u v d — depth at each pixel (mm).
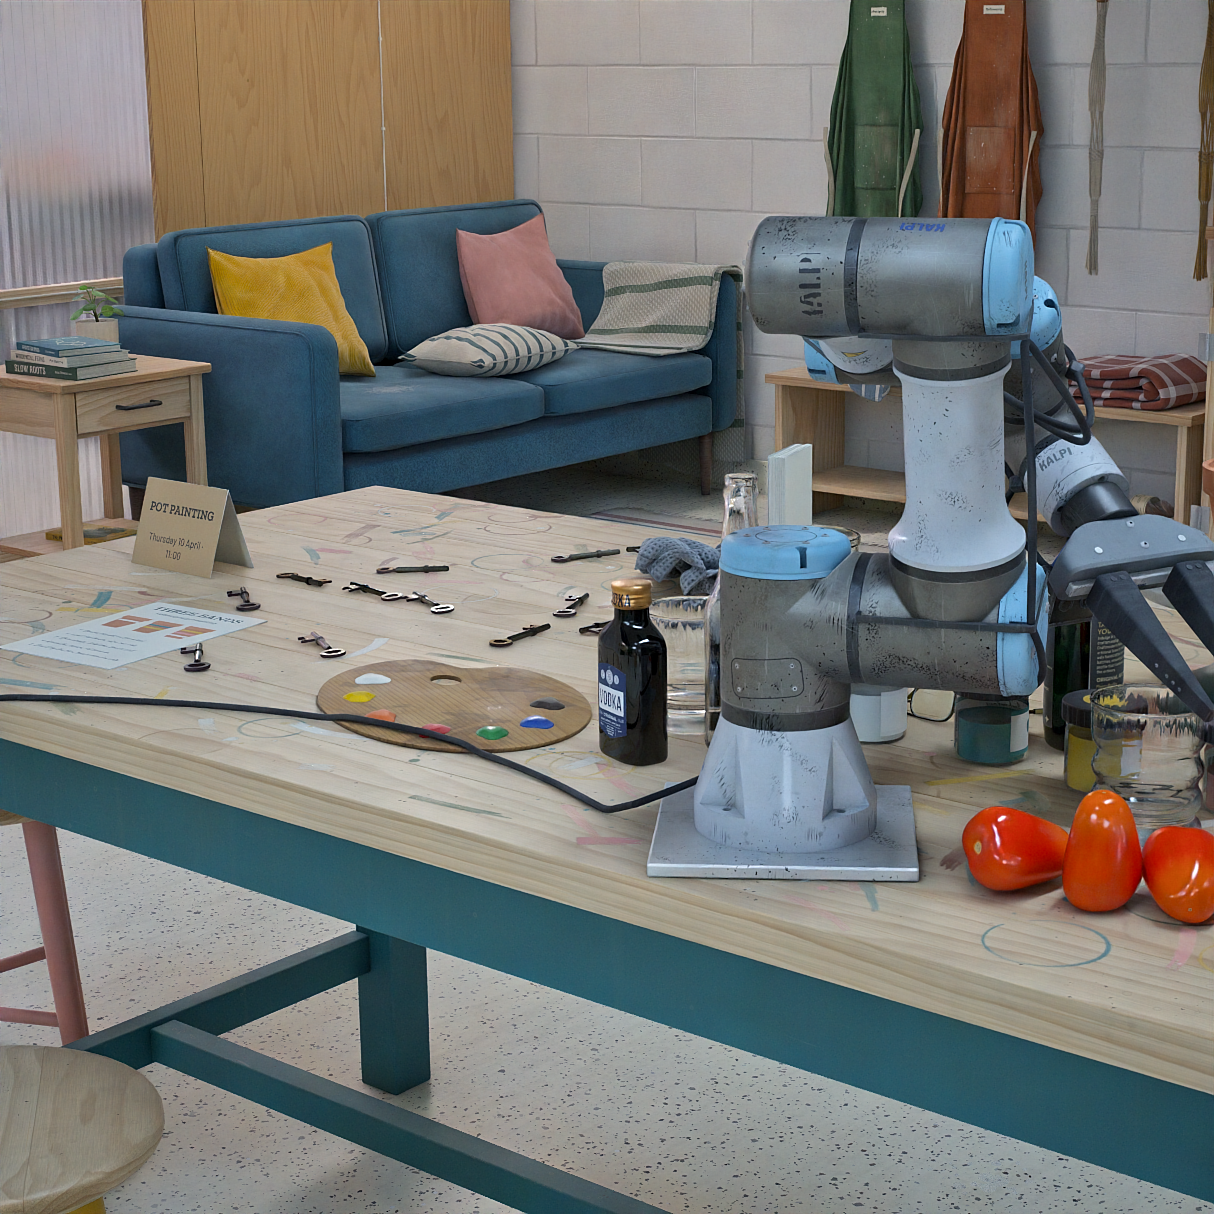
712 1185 2772
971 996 1429
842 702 1619
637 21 6876
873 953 1471
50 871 2805
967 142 6181
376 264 6511
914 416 1507
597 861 1623
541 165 7216
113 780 2053
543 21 7105
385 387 5994
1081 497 1673
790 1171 2804
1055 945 1464
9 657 2181
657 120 6897
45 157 8357
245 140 6405
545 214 7243
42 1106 1957
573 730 1915
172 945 3528
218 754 1877
